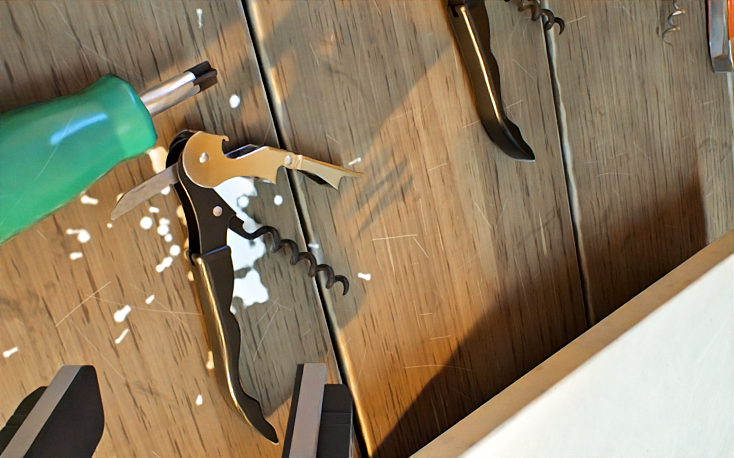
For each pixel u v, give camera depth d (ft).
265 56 0.939
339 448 0.535
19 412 0.582
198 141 0.838
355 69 1.016
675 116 1.463
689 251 1.550
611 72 1.333
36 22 0.776
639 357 1.124
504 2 1.163
